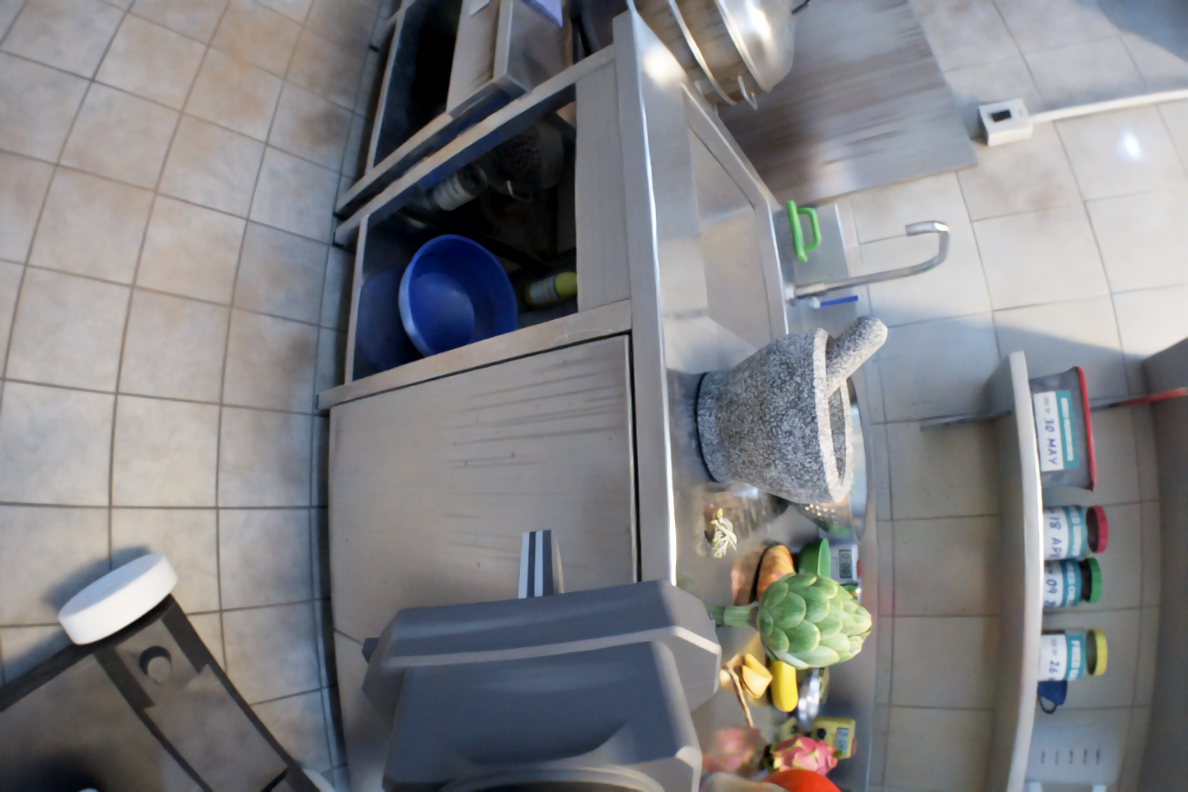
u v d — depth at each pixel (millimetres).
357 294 911
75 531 573
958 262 857
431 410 673
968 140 828
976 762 710
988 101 812
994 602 755
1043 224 751
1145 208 619
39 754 364
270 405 901
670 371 466
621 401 488
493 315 1136
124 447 661
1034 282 763
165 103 715
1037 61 737
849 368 452
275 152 927
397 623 150
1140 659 562
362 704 740
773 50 751
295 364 954
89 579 578
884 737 832
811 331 456
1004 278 800
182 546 723
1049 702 653
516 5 702
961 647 778
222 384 824
